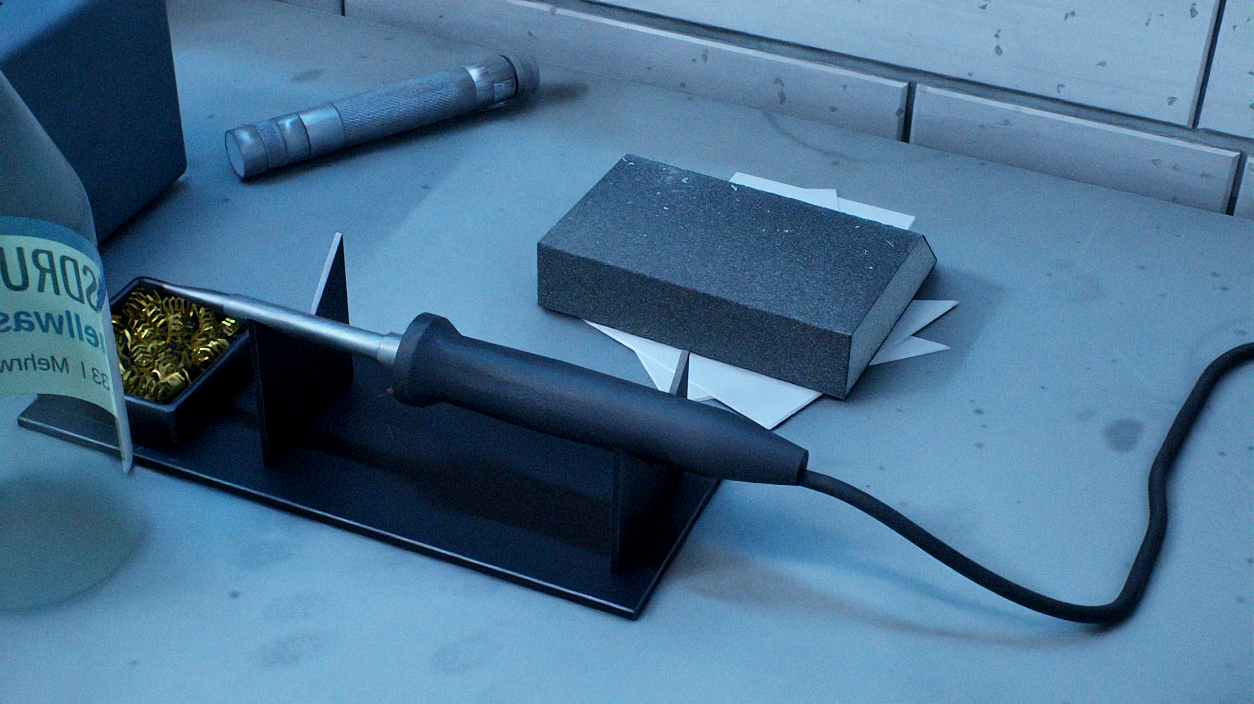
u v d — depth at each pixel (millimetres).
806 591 526
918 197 693
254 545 535
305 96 742
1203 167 707
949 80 733
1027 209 688
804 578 530
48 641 503
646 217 628
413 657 502
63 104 606
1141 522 552
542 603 519
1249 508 558
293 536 539
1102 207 691
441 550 530
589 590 518
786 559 536
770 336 591
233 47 773
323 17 797
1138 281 653
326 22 793
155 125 656
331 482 552
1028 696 496
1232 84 685
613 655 504
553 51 794
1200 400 593
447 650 504
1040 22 701
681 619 516
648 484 528
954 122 738
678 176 649
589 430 517
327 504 544
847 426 585
